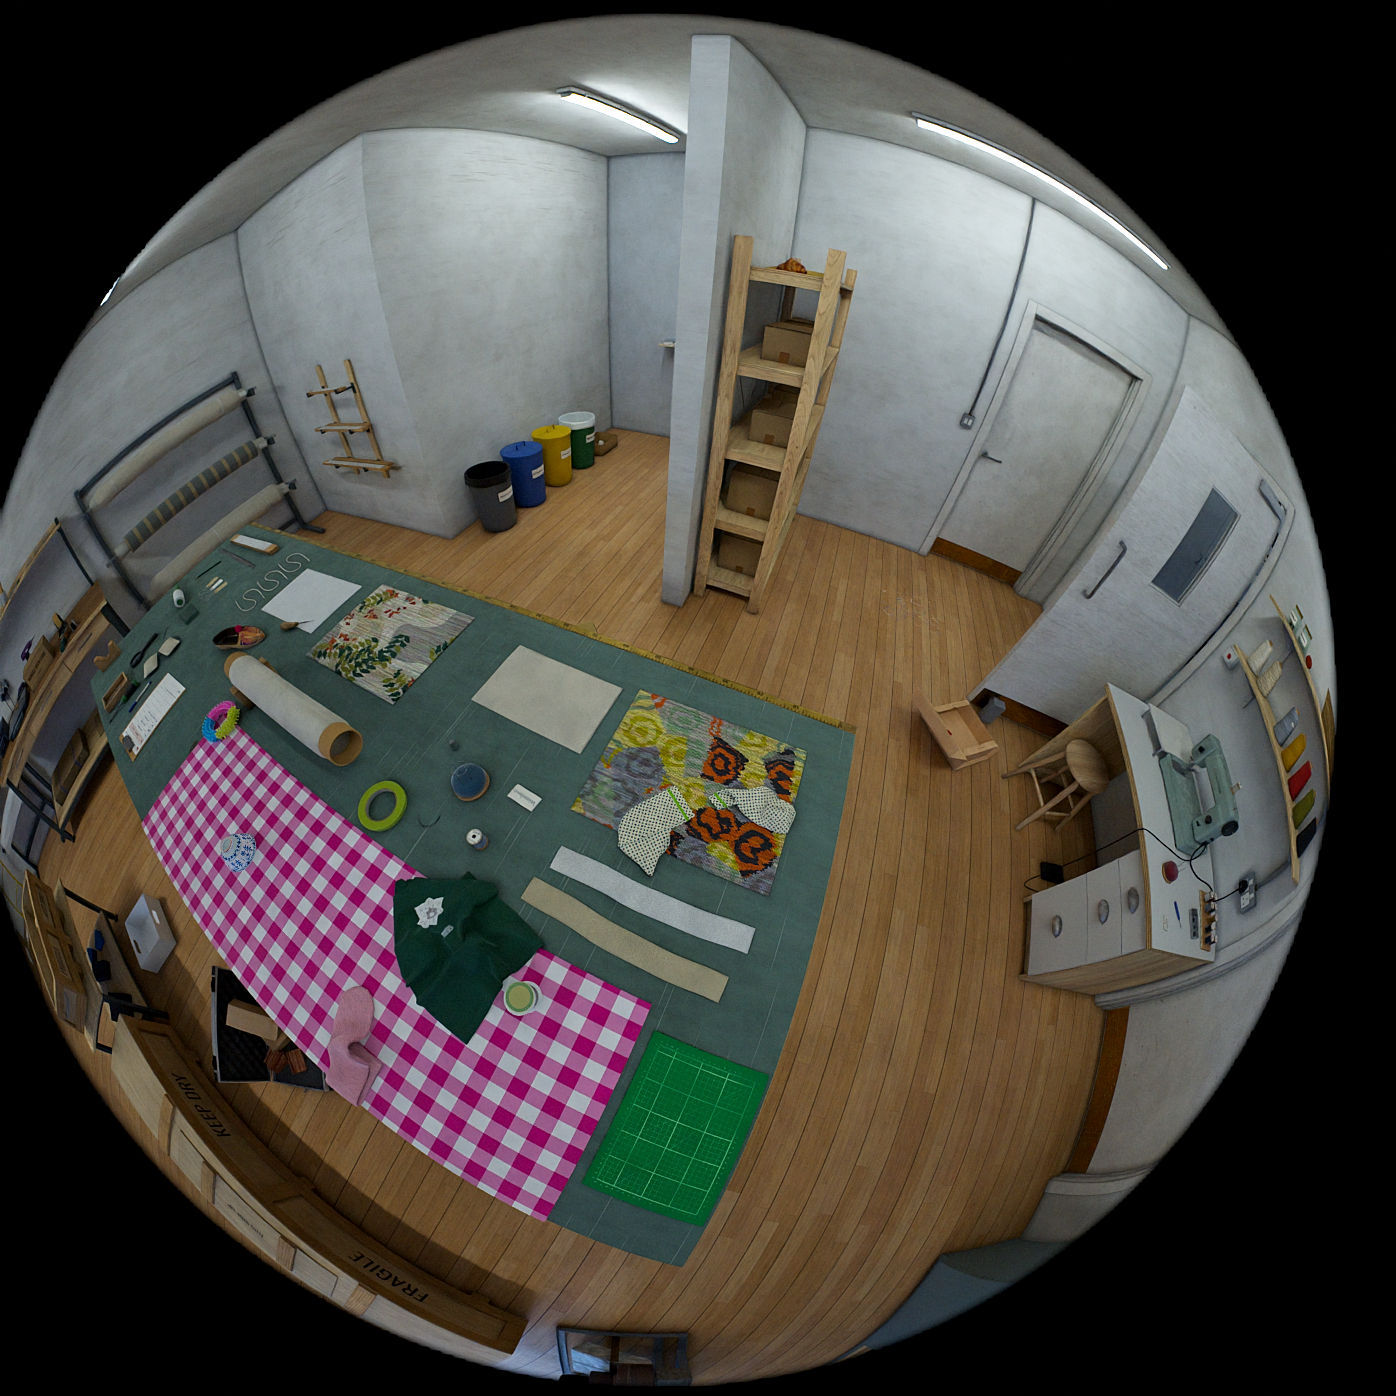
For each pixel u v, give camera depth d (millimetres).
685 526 2122
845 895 1583
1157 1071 595
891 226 1527
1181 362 933
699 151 802
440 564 2803
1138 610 1306
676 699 1039
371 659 1082
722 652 2364
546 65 497
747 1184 951
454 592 1262
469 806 849
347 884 726
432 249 1643
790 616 2576
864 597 2739
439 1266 622
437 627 1163
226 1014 898
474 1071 556
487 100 770
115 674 1014
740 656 2351
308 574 1331
